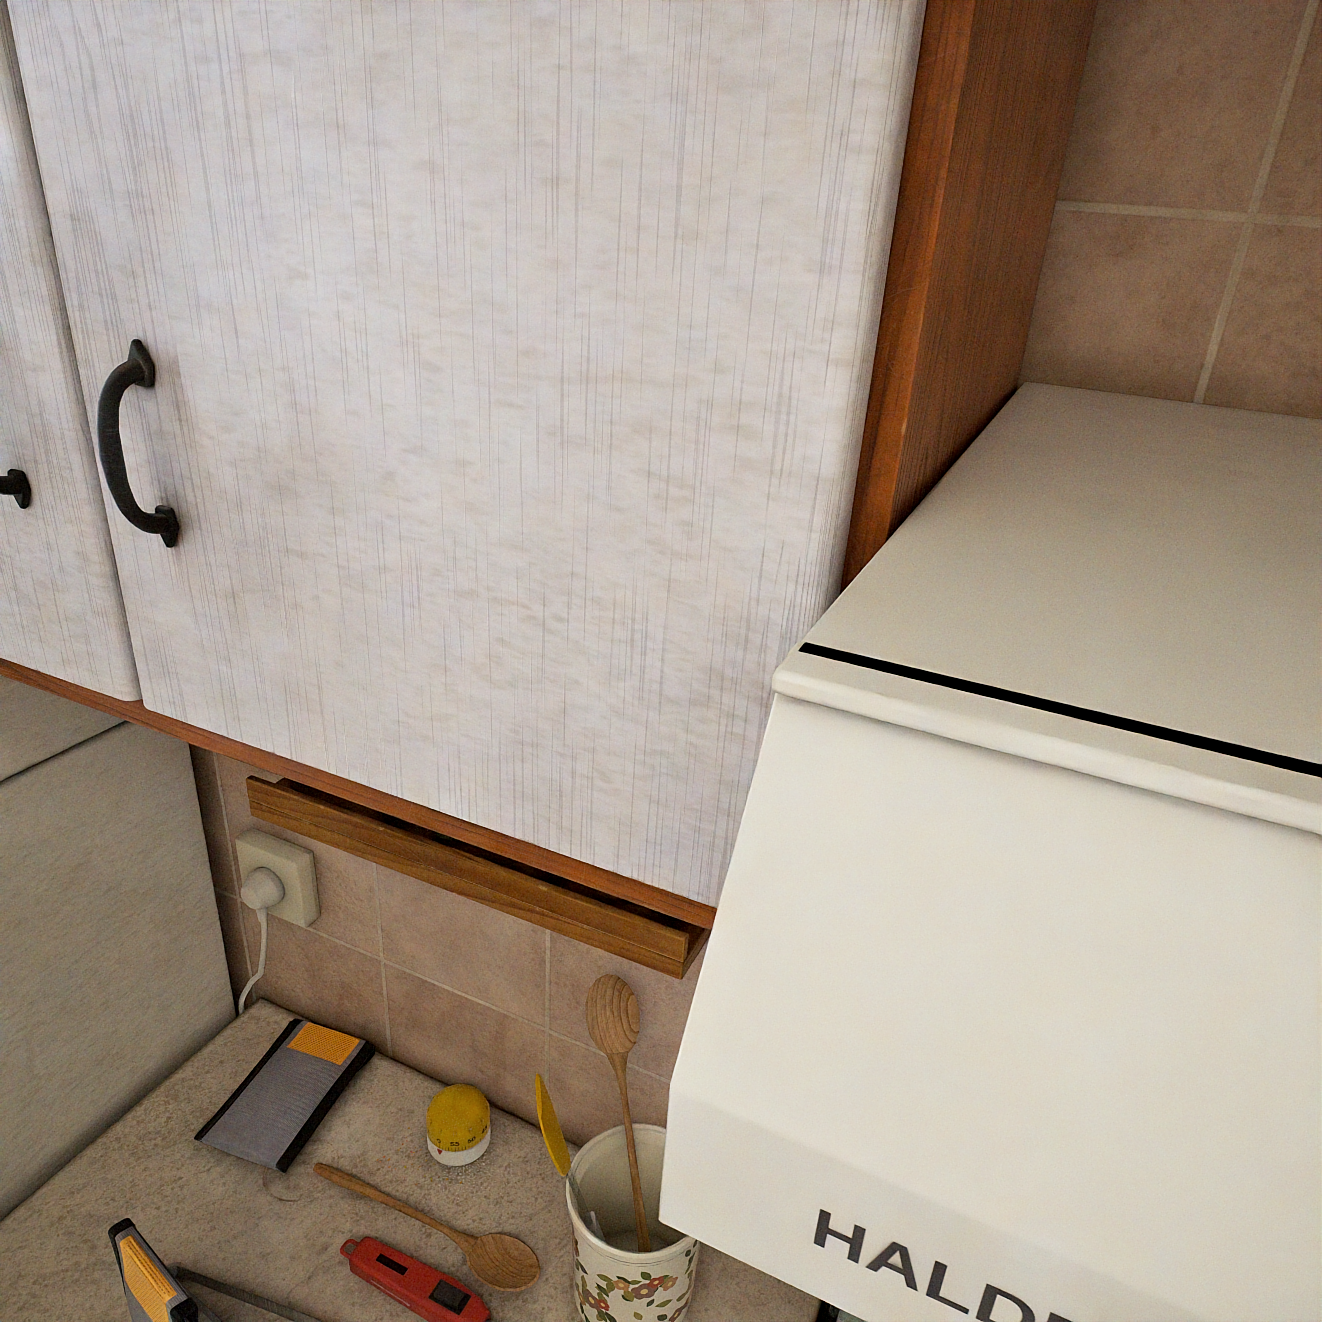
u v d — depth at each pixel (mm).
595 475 330
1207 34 477
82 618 482
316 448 378
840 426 291
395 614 393
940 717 202
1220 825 189
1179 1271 182
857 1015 207
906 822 209
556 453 334
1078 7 430
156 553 441
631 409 316
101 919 949
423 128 310
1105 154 512
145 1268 716
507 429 338
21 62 368
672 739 358
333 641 414
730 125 271
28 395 437
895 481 309
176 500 422
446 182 313
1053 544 303
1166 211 510
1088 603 260
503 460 344
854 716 215
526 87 291
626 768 372
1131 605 261
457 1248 904
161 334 390
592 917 747
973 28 259
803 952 212
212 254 364
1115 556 296
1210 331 521
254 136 337
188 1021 1087
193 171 353
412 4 296
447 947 987
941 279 298
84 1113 986
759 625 325
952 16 257
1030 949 198
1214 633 247
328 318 353
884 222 270
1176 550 304
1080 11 439
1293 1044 181
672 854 379
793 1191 214
